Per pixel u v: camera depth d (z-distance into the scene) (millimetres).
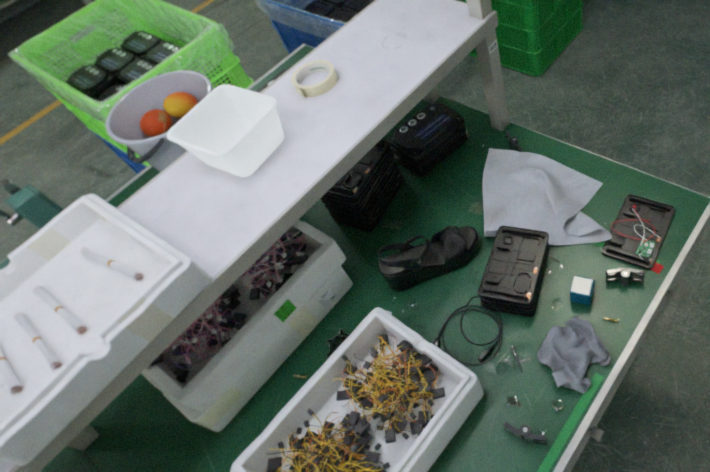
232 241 928
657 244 1212
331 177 1008
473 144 1485
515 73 2805
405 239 1324
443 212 1357
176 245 941
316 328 1211
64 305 870
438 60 1148
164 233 962
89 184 2759
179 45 2304
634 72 2680
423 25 1234
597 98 2607
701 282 1960
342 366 1077
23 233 2613
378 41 1221
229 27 3479
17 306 883
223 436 1093
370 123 1059
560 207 1288
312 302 1166
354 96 1116
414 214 1367
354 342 1075
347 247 1334
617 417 1725
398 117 1095
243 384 1094
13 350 832
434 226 1335
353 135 1045
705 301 1915
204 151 941
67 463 1106
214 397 1036
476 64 2894
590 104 2589
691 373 1774
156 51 2140
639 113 2508
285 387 1137
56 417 746
